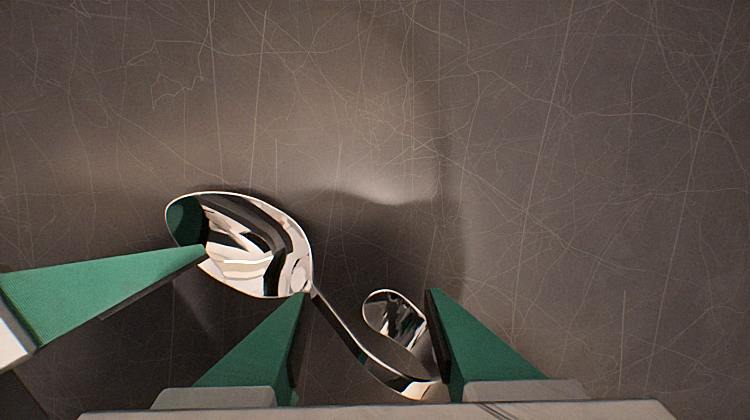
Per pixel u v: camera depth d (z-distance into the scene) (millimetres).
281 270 135
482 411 51
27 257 134
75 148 130
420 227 143
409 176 140
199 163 134
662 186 147
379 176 139
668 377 160
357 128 136
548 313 151
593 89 140
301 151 136
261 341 93
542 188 144
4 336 74
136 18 126
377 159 138
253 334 96
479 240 145
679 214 150
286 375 90
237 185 136
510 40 135
